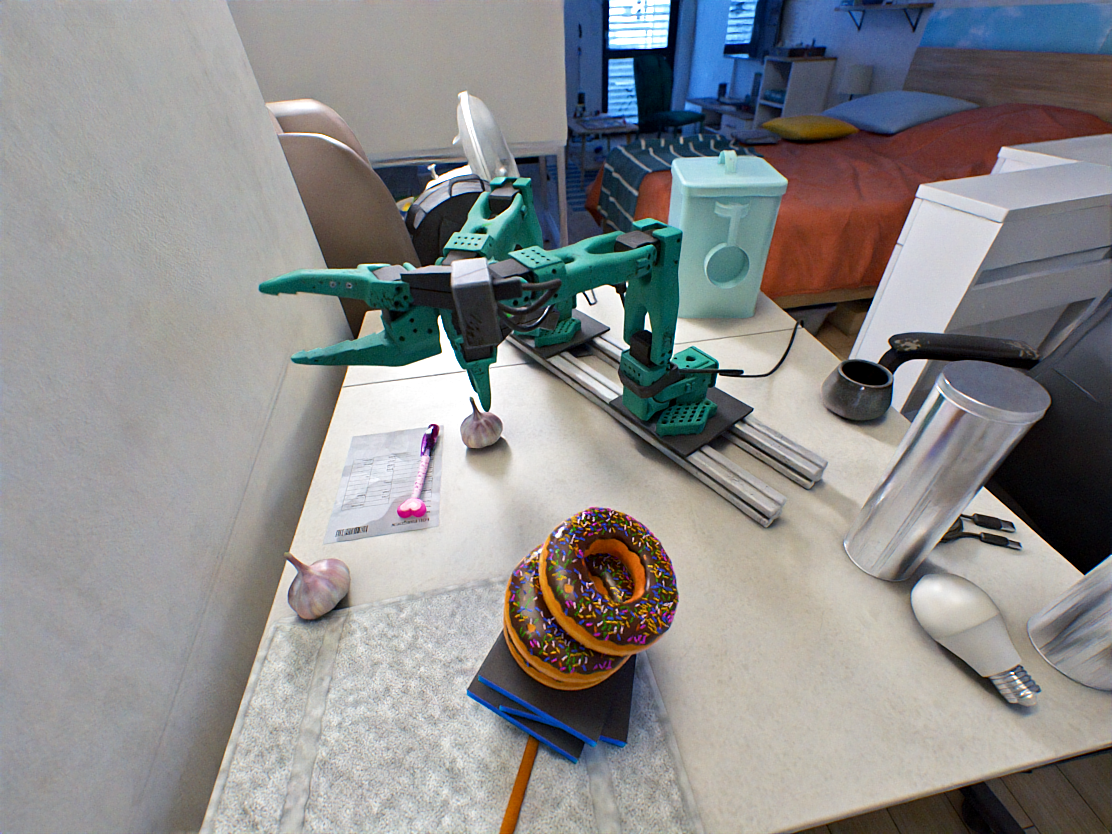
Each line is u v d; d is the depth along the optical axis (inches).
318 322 30.70
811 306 81.84
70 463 12.42
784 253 70.00
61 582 11.74
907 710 14.93
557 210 149.60
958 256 39.78
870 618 17.21
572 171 187.18
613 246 17.53
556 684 13.22
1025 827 34.17
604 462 23.65
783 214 68.51
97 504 13.03
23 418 11.40
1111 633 14.03
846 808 13.14
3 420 10.94
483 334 11.25
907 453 15.61
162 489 15.45
